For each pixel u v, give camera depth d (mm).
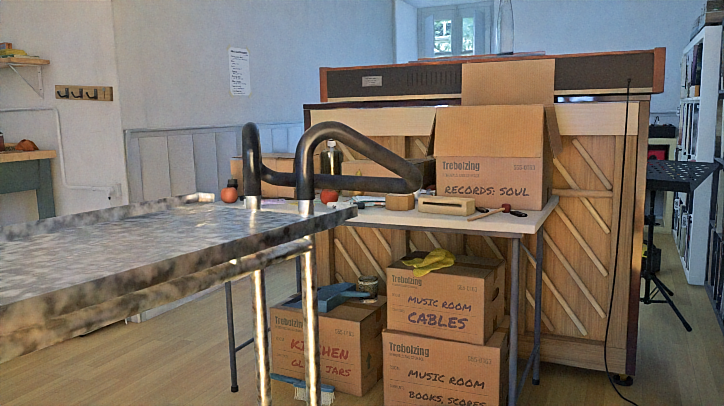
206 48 3345
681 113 4244
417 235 2472
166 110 3080
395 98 2339
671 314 2889
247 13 3683
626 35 4987
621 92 1981
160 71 3027
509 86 2092
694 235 3317
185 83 3201
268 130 3933
